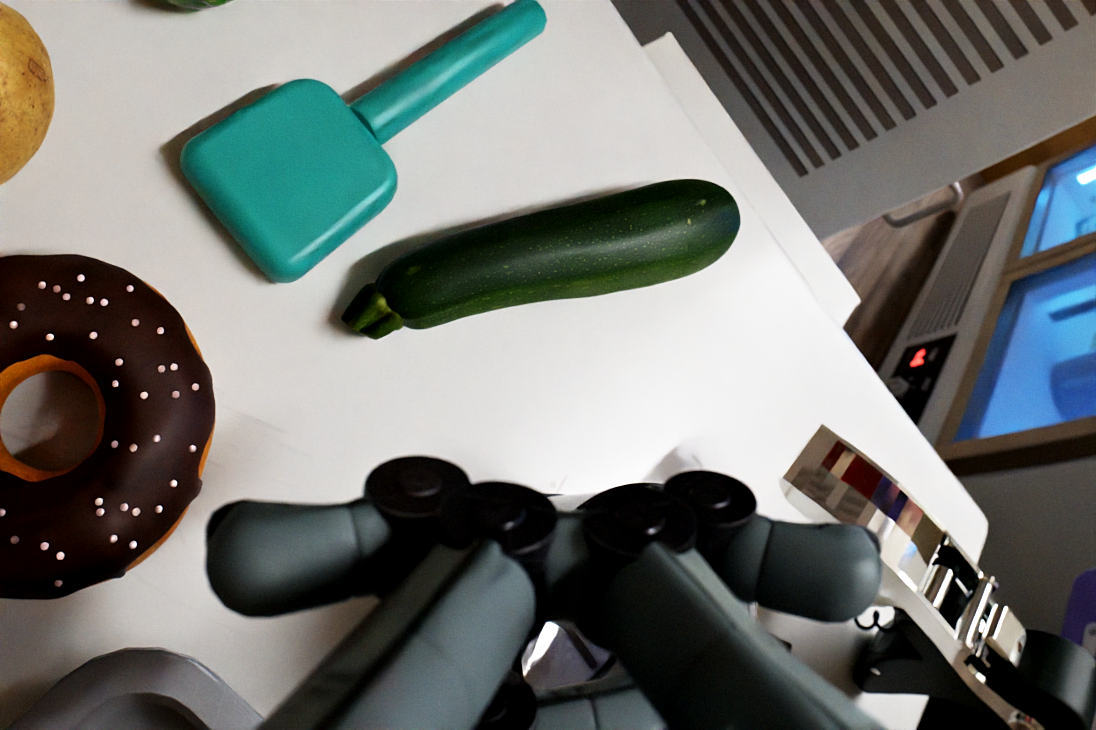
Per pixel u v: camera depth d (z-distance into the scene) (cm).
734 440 32.2
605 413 28.7
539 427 26.4
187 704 10.7
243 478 18.3
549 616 7.6
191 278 20.5
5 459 12.4
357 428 21.8
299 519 7.0
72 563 11.7
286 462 19.5
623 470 27.7
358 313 22.8
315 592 6.6
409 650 5.4
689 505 9.4
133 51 22.7
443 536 7.5
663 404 30.8
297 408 20.8
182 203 21.5
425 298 23.7
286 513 7.0
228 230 21.6
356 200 24.6
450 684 5.3
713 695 5.9
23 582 10.8
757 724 5.5
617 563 7.8
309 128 24.7
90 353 14.8
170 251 20.5
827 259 46.2
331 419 21.4
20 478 12.2
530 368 27.7
